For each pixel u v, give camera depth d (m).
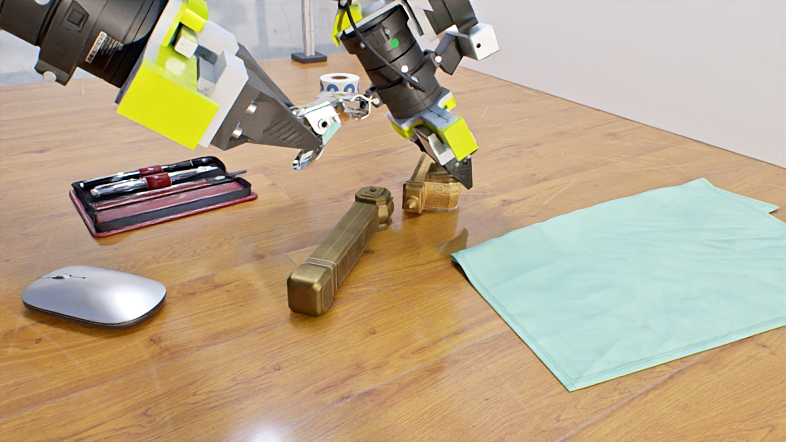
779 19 0.724
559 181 0.700
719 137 0.820
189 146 0.239
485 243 0.539
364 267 0.514
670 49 0.852
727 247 0.561
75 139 0.789
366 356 0.409
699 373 0.402
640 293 0.484
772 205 0.645
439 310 0.460
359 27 0.517
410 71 0.540
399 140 0.818
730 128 0.805
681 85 0.850
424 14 0.507
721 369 0.406
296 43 1.778
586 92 0.995
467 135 0.509
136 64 0.264
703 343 0.429
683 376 0.399
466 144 0.512
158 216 0.583
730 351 0.424
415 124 0.561
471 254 0.522
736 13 0.765
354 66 1.231
